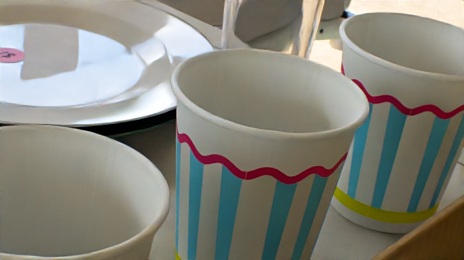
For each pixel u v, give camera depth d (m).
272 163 0.347
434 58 0.482
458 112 0.427
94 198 0.325
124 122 0.499
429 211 0.463
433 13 3.128
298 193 0.358
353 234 0.457
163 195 0.290
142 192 0.309
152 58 0.576
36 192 0.326
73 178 0.324
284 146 0.343
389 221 0.457
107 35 0.605
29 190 0.325
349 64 0.438
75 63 0.561
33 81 0.531
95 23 0.614
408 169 0.440
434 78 0.410
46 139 0.319
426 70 0.486
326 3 1.370
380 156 0.440
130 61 0.574
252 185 0.353
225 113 0.413
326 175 0.362
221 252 0.374
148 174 0.305
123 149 0.313
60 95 0.520
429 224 0.331
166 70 0.554
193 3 1.274
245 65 0.407
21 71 0.540
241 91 0.411
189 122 0.357
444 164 0.445
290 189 0.356
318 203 0.370
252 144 0.343
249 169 0.349
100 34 0.606
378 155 0.440
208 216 0.369
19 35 0.587
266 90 0.412
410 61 0.487
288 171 0.350
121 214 0.320
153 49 0.584
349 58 0.437
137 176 0.310
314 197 0.365
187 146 0.364
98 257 0.257
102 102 0.515
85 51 0.579
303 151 0.346
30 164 0.321
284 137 0.338
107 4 0.631
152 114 0.488
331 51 2.681
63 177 0.325
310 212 0.369
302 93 0.408
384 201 0.452
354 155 0.450
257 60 0.407
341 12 1.398
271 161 0.346
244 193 0.355
